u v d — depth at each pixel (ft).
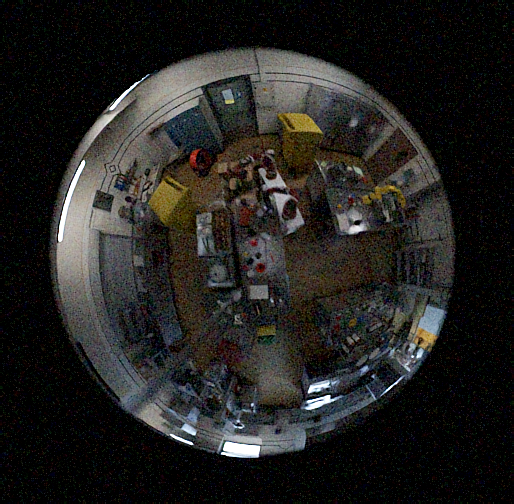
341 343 3.657
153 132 4.861
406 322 4.768
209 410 5.778
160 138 5.915
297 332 7.890
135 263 7.066
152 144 6.191
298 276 8.088
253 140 8.937
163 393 4.022
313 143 4.959
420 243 3.438
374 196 4.078
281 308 5.393
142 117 2.665
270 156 4.429
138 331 5.144
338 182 5.045
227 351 4.692
